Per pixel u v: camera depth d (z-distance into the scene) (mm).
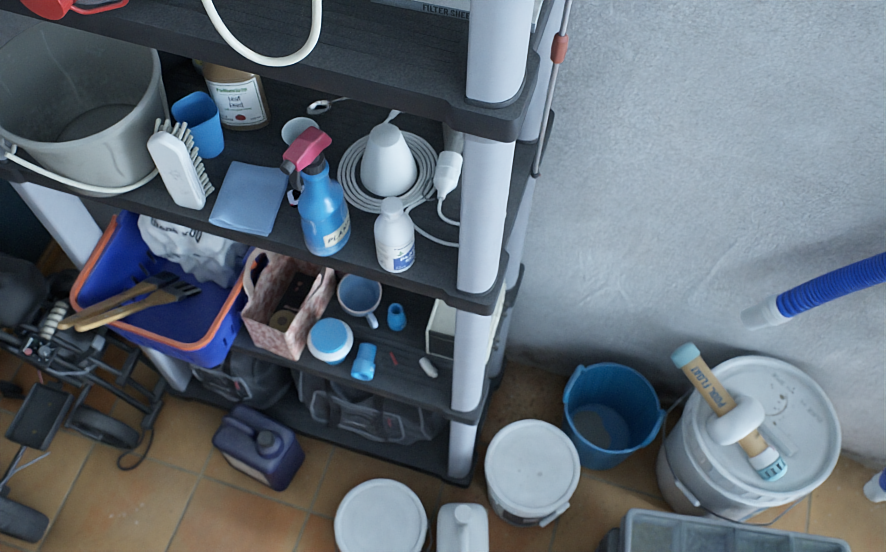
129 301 1835
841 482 2326
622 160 1564
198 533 2251
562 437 2104
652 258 1820
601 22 1295
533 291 2117
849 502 2300
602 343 2251
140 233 1815
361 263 1305
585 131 1520
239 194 1350
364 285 1881
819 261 1643
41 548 2232
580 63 1386
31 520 2073
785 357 2010
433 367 1793
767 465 1832
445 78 905
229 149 1406
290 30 936
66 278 2270
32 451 2355
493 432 2388
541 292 2108
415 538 2052
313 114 1436
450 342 1745
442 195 1337
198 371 2187
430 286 1289
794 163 1425
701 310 1947
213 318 1863
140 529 2256
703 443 1900
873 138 1322
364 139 1412
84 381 2284
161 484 2313
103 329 2244
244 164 1377
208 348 1677
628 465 2345
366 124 1433
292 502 2292
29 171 1383
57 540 2241
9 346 2132
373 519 2073
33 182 1413
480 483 2319
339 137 1418
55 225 1567
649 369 2295
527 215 1650
